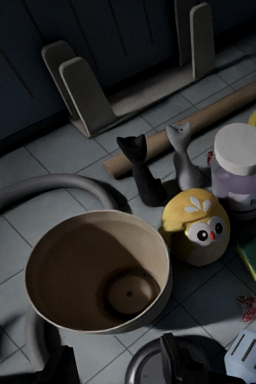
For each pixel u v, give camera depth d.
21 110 0.404
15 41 0.349
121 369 0.357
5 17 0.329
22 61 0.367
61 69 0.361
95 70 0.436
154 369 0.328
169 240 0.346
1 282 0.369
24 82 0.384
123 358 0.362
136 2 0.412
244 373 0.320
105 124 0.454
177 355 0.126
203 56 0.496
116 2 0.395
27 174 0.420
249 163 0.328
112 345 0.365
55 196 0.416
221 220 0.349
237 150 0.331
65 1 0.356
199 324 0.389
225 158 0.325
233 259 0.425
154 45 0.474
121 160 0.419
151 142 0.435
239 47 0.569
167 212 0.337
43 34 0.363
